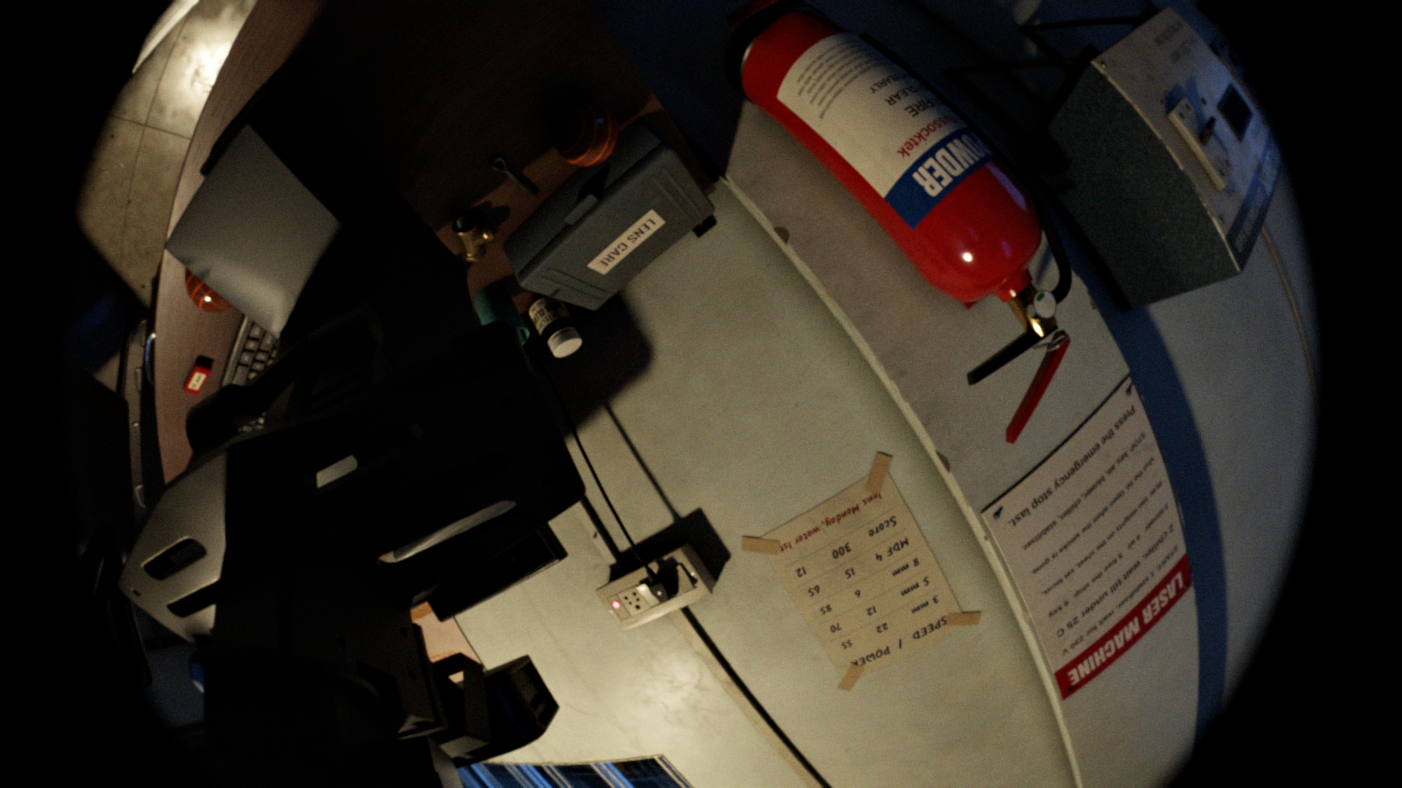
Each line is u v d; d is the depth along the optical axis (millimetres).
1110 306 383
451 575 85
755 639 546
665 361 614
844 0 527
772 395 558
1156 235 244
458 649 763
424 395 61
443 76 220
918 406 421
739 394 574
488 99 264
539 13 219
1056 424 357
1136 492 298
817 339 541
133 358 433
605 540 630
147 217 309
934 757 416
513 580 497
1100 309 391
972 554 448
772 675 532
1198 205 160
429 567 80
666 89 548
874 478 505
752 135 499
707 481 584
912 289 428
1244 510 217
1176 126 152
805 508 535
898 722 452
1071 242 408
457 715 76
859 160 323
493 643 730
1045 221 284
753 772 524
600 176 387
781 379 555
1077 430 344
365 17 140
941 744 417
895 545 488
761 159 494
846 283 455
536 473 84
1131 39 159
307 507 55
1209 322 291
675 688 584
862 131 305
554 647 671
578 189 396
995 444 386
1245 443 235
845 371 526
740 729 540
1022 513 363
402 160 259
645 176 378
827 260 463
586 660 645
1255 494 204
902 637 470
